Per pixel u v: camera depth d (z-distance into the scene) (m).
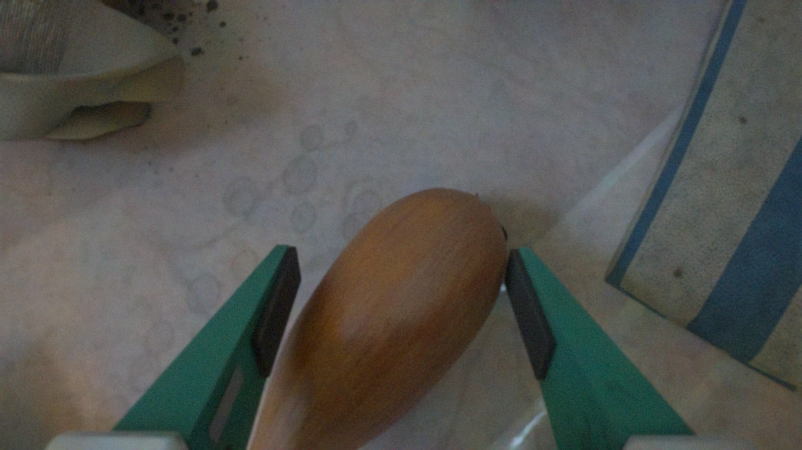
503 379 0.126
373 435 0.092
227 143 0.134
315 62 0.141
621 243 0.135
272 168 0.133
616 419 0.058
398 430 0.122
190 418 0.057
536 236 0.135
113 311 0.123
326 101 0.138
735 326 0.127
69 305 0.122
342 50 0.142
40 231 0.125
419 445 0.122
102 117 0.122
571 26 0.149
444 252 0.090
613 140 0.142
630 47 0.149
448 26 0.146
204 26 0.140
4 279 0.122
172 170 0.131
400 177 0.135
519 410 0.125
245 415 0.075
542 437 0.124
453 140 0.139
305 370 0.087
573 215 0.138
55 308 0.122
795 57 0.143
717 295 0.128
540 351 0.080
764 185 0.133
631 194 0.139
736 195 0.132
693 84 0.148
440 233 0.092
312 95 0.138
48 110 0.101
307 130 0.136
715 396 0.130
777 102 0.140
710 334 0.128
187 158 0.132
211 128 0.134
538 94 0.144
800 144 0.137
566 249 0.135
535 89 0.144
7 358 0.119
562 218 0.137
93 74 0.097
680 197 0.131
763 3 0.149
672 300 0.127
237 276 0.127
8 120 0.101
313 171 0.134
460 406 0.124
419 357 0.087
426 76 0.142
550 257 0.134
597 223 0.137
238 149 0.134
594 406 0.062
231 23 0.141
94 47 0.107
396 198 0.134
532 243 0.135
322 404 0.085
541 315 0.083
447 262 0.089
